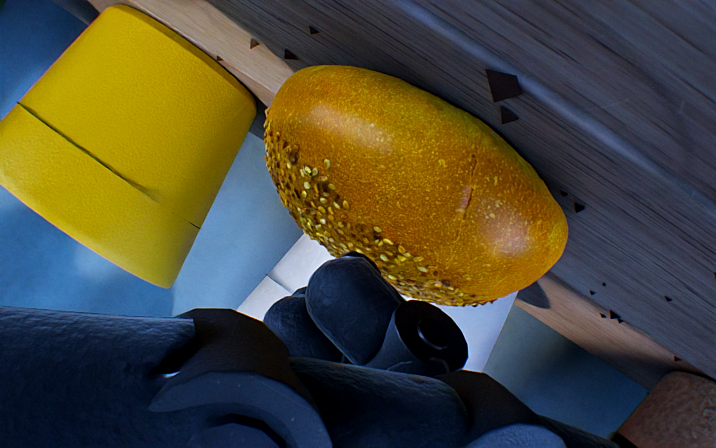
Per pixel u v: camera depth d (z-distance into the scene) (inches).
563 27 4.06
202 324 3.72
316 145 6.25
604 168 5.54
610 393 15.92
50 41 16.96
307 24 6.74
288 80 6.97
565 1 3.80
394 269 6.47
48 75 10.84
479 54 5.13
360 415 3.49
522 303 14.71
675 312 8.06
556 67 4.56
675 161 4.68
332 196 6.28
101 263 15.75
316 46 7.20
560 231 6.45
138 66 10.44
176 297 16.18
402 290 7.11
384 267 6.49
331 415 3.45
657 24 3.45
